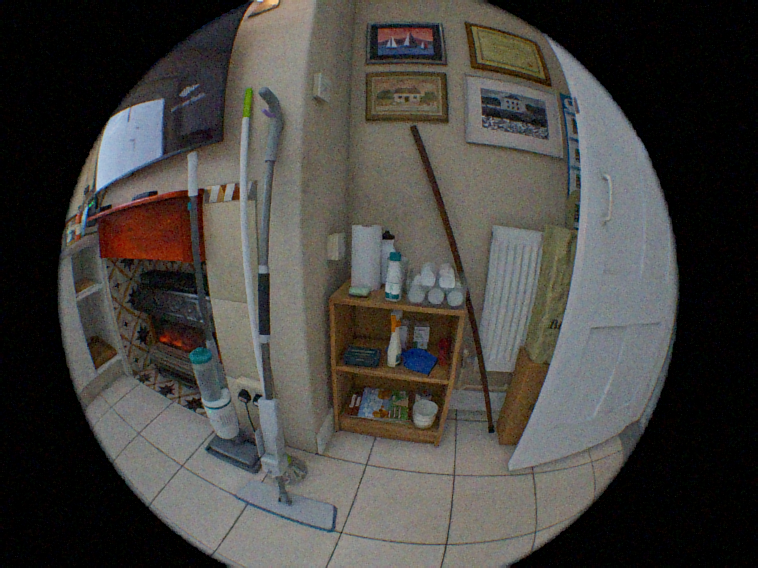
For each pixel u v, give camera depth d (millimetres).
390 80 1003
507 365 1164
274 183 799
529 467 950
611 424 882
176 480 790
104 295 1209
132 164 812
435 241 1189
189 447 1003
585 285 697
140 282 1461
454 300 958
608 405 840
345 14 804
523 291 1059
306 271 893
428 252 1209
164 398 1279
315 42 667
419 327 1199
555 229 851
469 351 1297
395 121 1072
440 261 1209
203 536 545
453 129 1030
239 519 712
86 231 1168
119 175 850
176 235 902
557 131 900
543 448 907
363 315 1334
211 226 884
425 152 1055
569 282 865
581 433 887
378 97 1039
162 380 1421
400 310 1083
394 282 990
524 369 1017
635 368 796
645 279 668
